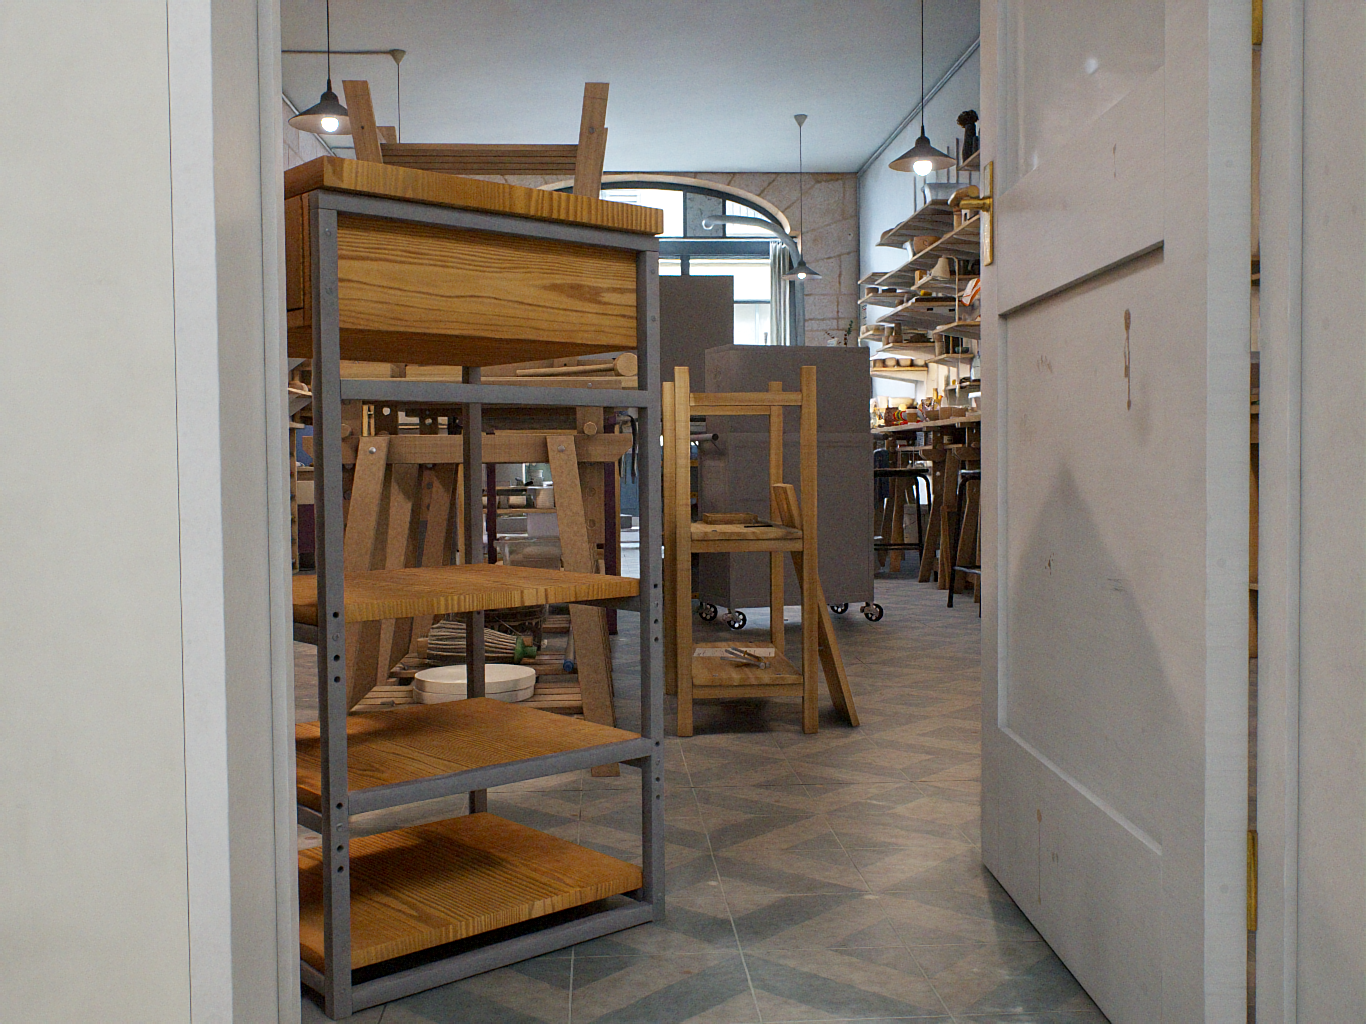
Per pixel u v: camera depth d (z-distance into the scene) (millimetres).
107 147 913
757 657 3259
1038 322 1763
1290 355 1105
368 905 1707
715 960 1676
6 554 918
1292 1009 1126
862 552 5195
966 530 6202
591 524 3371
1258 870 1190
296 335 1600
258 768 1017
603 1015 1512
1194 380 1210
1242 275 1179
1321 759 1083
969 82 8981
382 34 8570
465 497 2150
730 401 3034
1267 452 1165
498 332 1658
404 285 1569
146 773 930
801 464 3063
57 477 919
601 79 9617
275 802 1063
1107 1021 1482
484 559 6189
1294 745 1118
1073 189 1562
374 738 1835
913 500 9343
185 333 921
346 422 2809
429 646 3233
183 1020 938
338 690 1498
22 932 928
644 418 1797
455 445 2803
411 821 2347
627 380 3114
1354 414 1030
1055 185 1634
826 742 2977
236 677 959
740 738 3030
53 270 913
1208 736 1193
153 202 916
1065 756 1662
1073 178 1562
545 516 7150
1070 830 1600
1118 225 1409
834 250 12790
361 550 2722
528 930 1791
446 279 1607
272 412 1052
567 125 10908
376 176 1501
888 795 2498
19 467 917
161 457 923
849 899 1905
